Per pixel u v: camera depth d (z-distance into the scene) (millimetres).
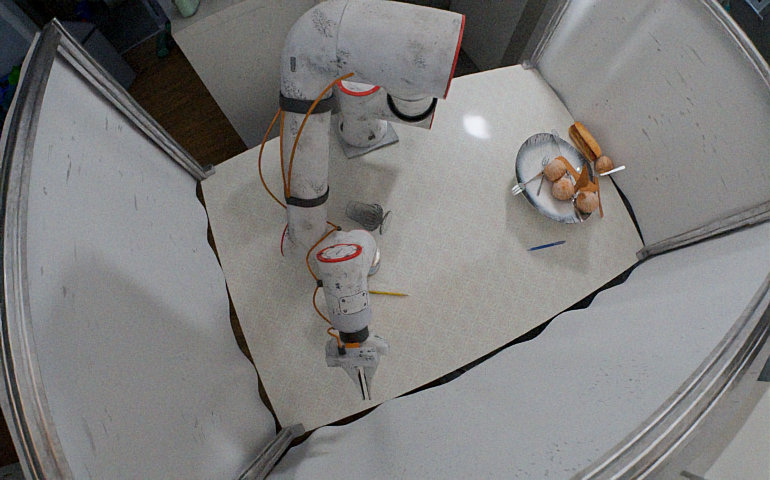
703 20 341
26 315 183
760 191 390
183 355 521
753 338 155
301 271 824
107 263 375
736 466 114
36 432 147
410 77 327
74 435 210
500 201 864
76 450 203
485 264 828
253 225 849
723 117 419
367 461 470
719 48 345
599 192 815
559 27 781
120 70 1683
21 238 196
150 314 461
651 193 759
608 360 395
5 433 1031
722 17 280
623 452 161
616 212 862
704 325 288
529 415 385
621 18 551
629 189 842
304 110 393
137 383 359
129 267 429
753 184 405
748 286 266
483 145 899
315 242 591
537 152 837
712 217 555
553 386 439
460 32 281
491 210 858
